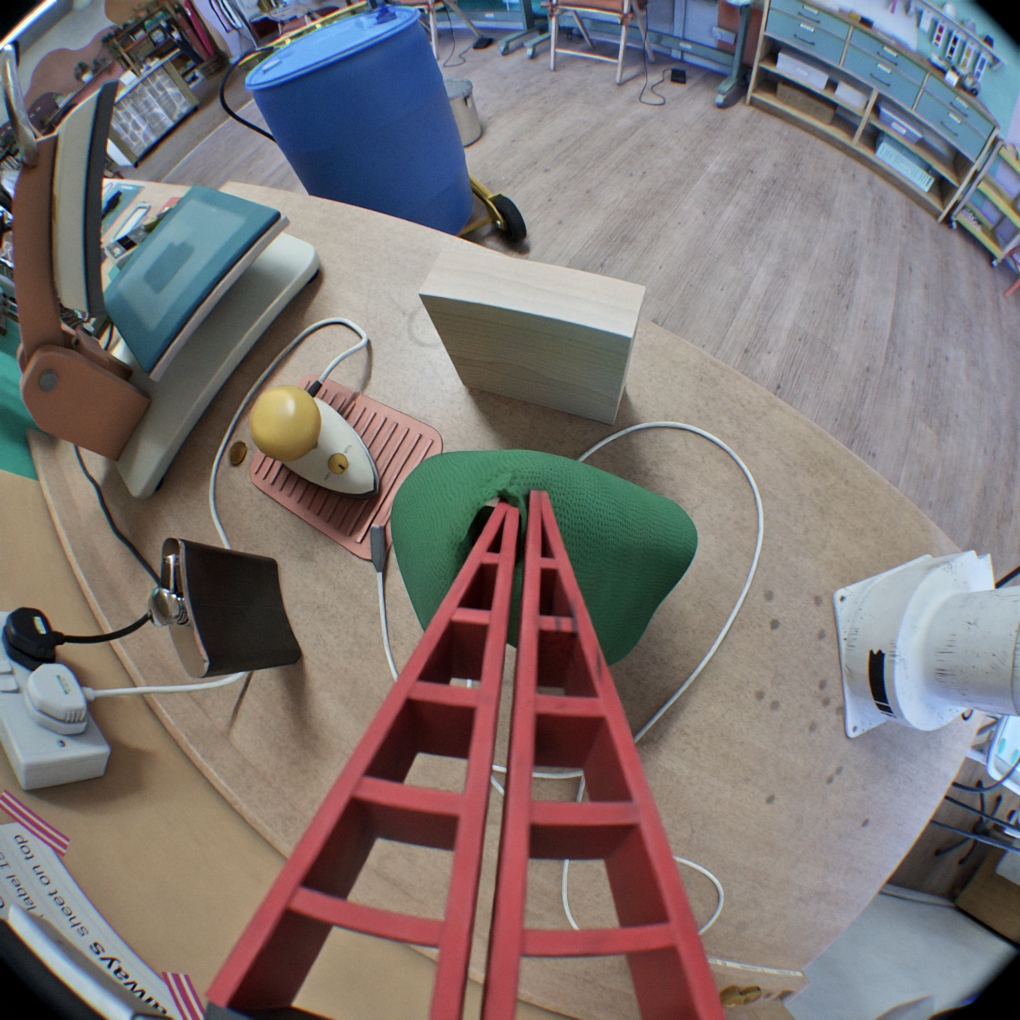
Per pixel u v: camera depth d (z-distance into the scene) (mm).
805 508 311
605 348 244
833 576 296
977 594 170
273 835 259
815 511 309
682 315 1311
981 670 136
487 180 1562
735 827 262
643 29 1405
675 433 339
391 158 950
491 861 282
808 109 1360
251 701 336
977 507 1010
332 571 352
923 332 1177
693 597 311
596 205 1459
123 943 76
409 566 179
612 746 50
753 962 212
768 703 283
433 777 305
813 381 1206
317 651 339
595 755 56
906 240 1273
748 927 228
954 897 557
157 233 370
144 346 316
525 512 100
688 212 1407
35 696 147
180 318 315
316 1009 120
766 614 299
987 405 1068
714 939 231
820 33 813
